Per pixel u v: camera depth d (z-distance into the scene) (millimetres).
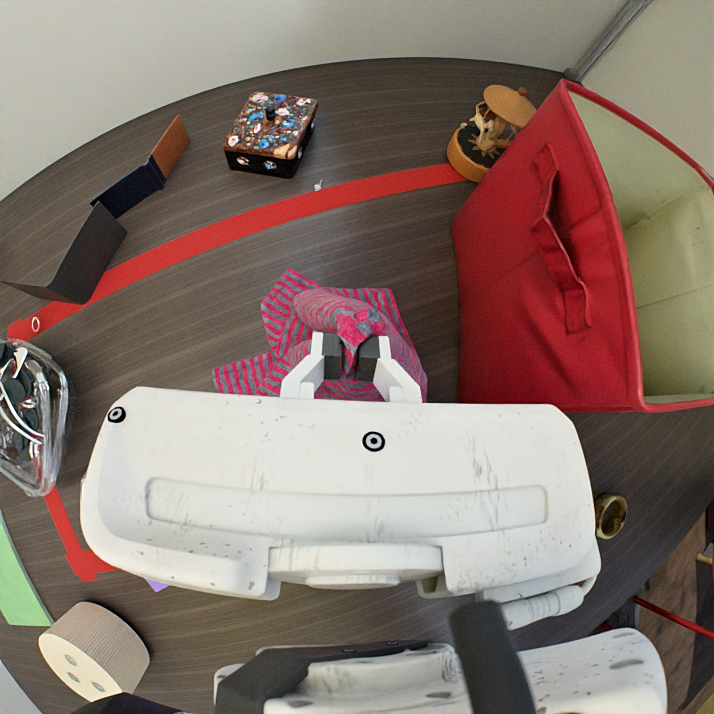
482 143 424
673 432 494
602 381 184
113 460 95
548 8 374
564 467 117
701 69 272
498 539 97
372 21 399
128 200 378
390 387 146
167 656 319
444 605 392
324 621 367
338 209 440
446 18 412
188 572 71
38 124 285
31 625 261
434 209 462
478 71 534
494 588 96
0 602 251
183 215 407
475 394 377
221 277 406
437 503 107
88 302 372
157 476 98
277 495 103
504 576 89
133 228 394
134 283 386
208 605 347
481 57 535
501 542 96
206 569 73
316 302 254
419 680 59
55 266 367
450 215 465
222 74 418
